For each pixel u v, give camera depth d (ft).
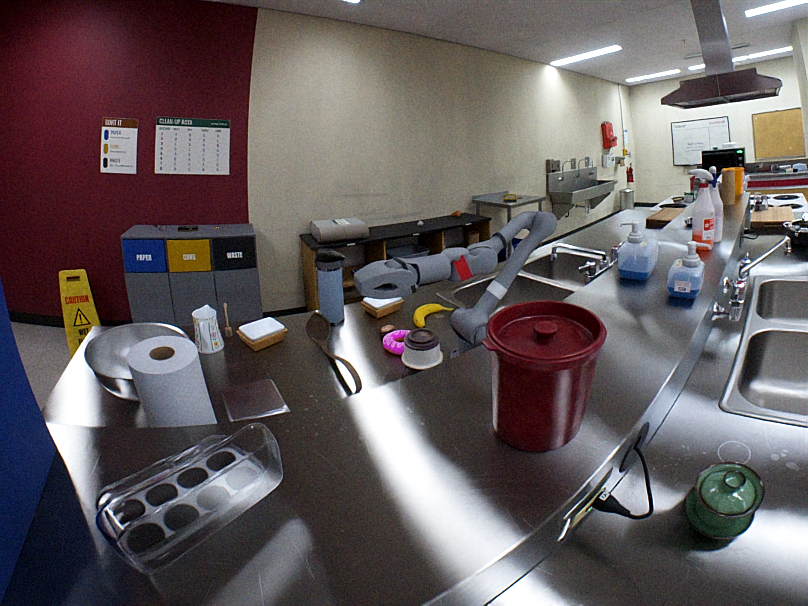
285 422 1.090
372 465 0.884
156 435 0.743
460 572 0.370
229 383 1.746
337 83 9.563
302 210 8.459
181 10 7.220
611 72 17.303
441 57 11.898
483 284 4.133
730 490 0.412
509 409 1.009
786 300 2.056
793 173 7.819
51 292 4.190
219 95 7.631
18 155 4.297
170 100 6.891
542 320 1.359
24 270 3.844
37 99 4.774
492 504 0.658
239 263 6.210
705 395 1.230
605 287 2.538
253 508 0.549
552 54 13.911
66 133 5.206
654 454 0.941
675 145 18.287
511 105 13.691
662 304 1.986
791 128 11.875
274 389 1.725
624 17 9.479
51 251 4.465
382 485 0.774
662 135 19.173
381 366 2.242
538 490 0.693
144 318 4.732
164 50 6.901
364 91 10.025
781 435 0.591
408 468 0.875
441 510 0.648
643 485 0.760
